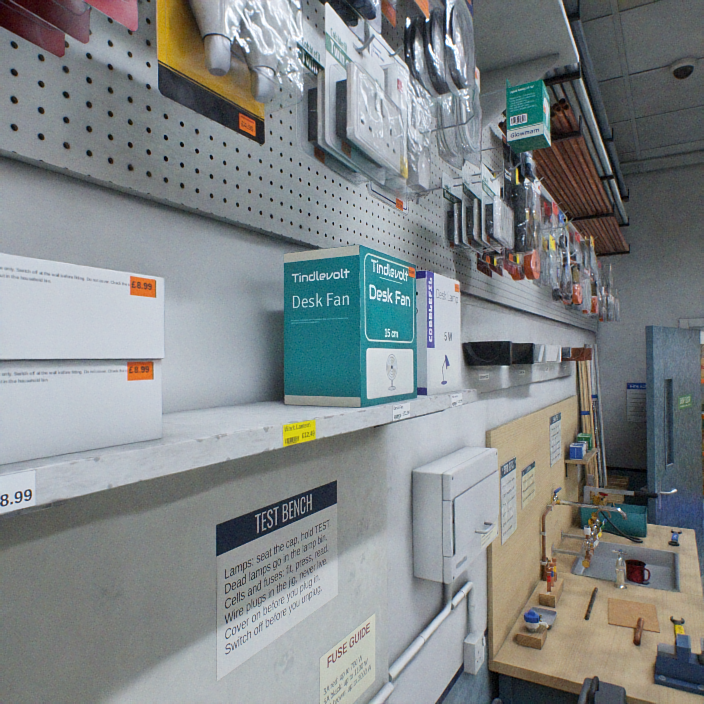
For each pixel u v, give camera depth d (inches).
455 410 62.33
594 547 107.27
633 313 171.74
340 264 28.78
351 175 30.16
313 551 36.01
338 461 38.88
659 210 168.44
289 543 33.78
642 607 85.60
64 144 21.55
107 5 15.43
